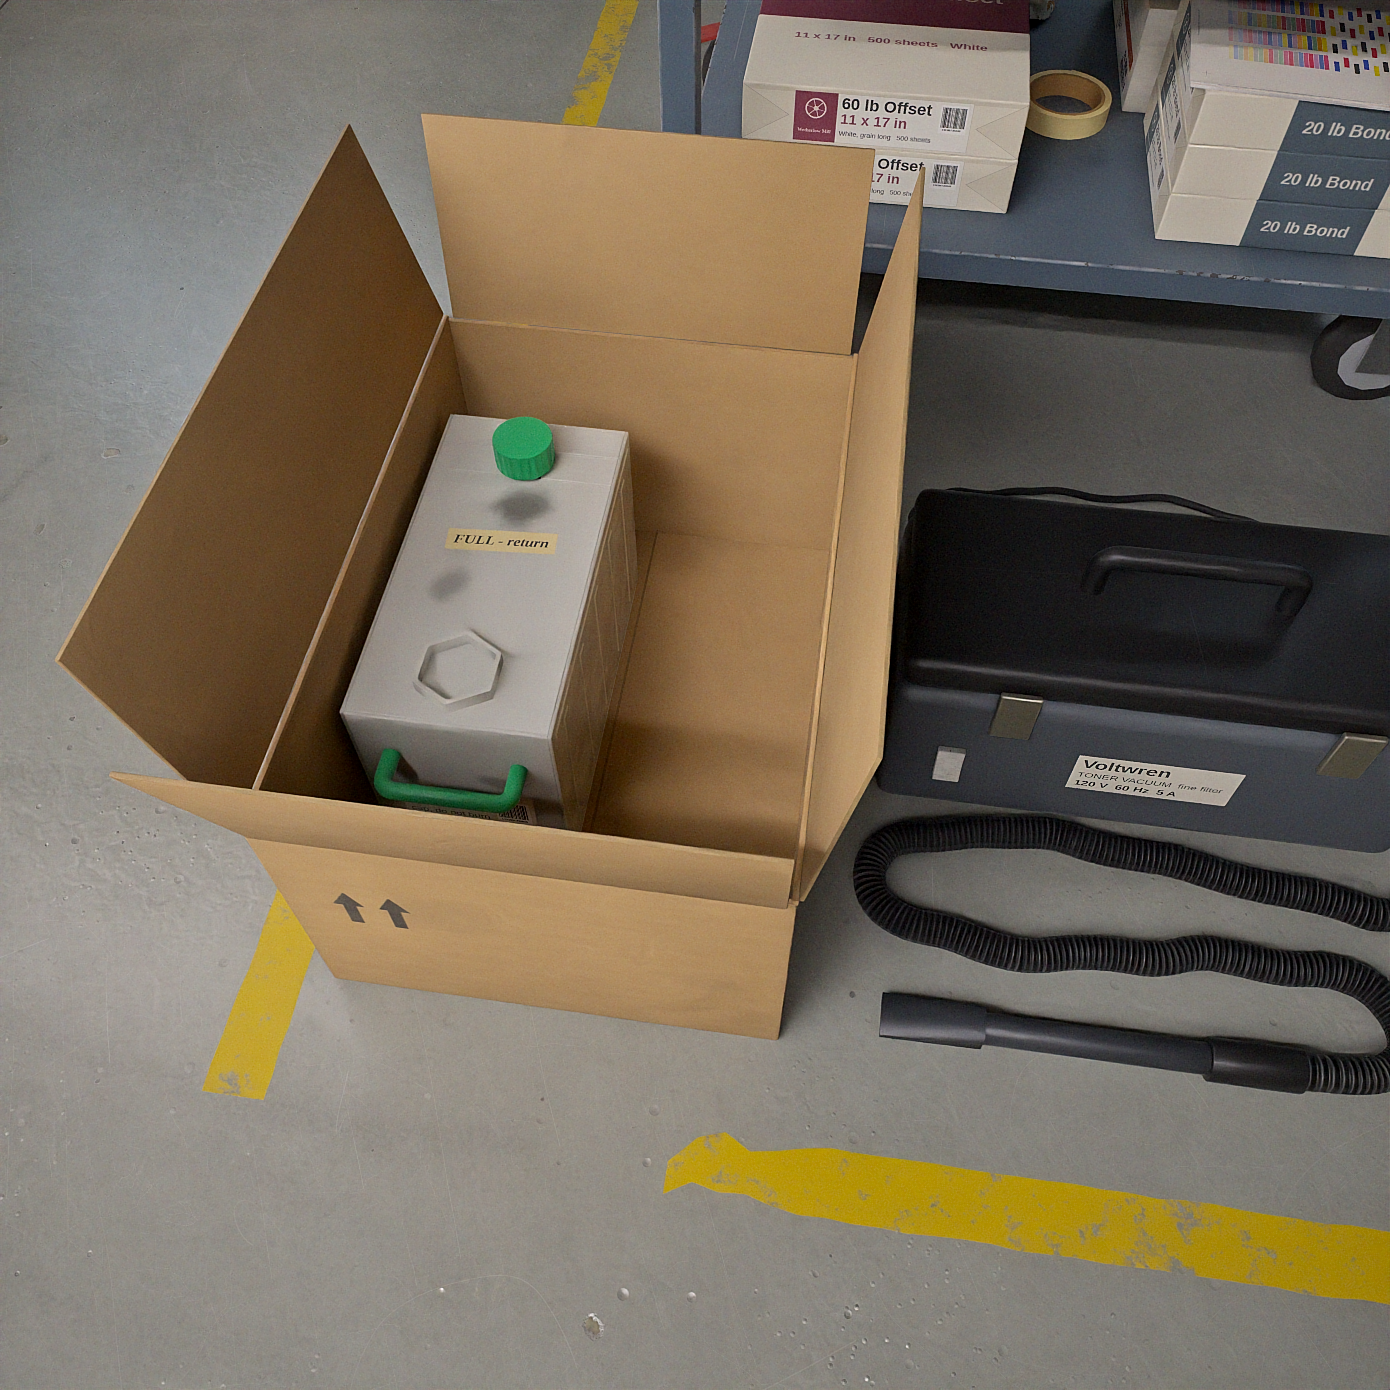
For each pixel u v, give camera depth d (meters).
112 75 1.798
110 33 1.864
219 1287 0.887
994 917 1.048
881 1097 0.962
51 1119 0.955
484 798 0.929
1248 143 1.182
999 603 0.978
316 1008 1.004
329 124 1.725
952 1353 0.862
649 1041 0.988
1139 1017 0.998
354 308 0.958
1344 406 1.399
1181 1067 0.954
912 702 0.980
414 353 1.046
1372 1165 0.933
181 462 0.765
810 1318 0.875
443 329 1.089
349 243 0.953
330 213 0.929
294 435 0.879
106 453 1.362
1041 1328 0.871
